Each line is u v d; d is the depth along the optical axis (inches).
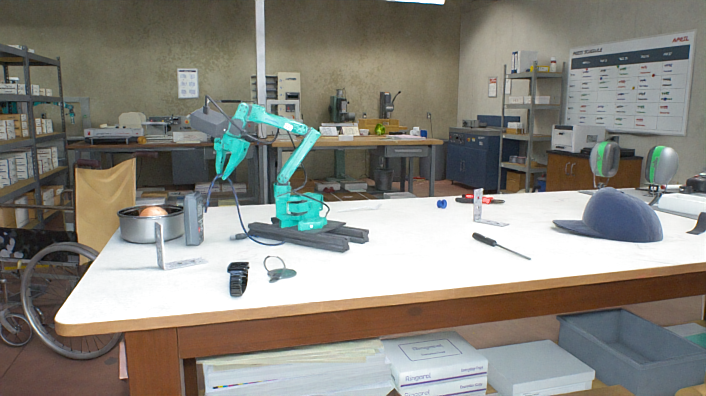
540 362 65.82
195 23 312.72
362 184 262.33
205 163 302.43
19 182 194.18
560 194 74.42
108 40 301.43
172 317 30.96
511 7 298.40
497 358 66.91
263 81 223.42
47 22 291.19
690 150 190.06
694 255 43.69
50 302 129.50
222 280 37.00
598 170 62.19
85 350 104.26
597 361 67.18
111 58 303.54
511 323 119.10
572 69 250.09
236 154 44.55
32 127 196.30
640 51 209.65
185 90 317.33
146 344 33.56
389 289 35.41
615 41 222.49
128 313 30.94
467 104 354.76
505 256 43.34
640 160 210.71
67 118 302.68
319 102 341.56
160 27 307.83
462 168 312.00
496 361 66.12
